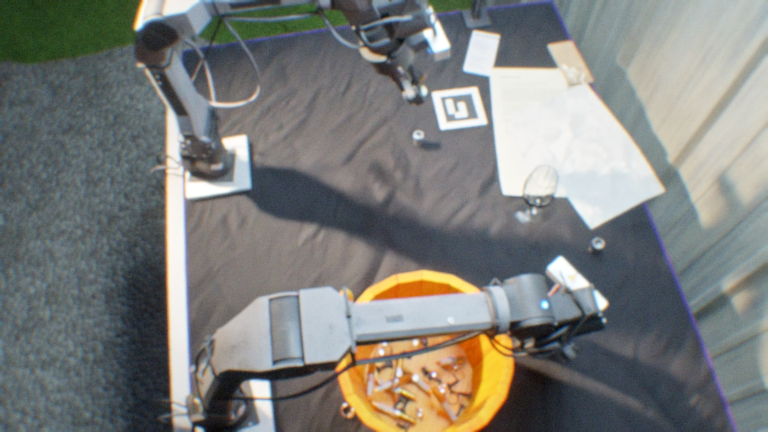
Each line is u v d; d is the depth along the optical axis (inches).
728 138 41.91
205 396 29.59
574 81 49.91
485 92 49.65
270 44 52.37
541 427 36.91
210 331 39.98
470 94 49.53
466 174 45.82
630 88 55.02
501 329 24.83
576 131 47.62
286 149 46.98
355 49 51.99
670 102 48.56
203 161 42.80
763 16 35.95
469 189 45.18
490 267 42.15
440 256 42.57
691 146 46.34
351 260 42.45
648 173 46.34
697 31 43.24
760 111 37.98
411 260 42.43
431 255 42.61
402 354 25.66
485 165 46.20
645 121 53.36
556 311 26.58
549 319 24.84
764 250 38.93
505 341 31.62
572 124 47.94
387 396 36.85
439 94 49.54
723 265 44.94
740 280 41.99
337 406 37.63
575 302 26.40
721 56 41.00
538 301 24.99
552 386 38.13
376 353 38.16
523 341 27.97
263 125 48.12
